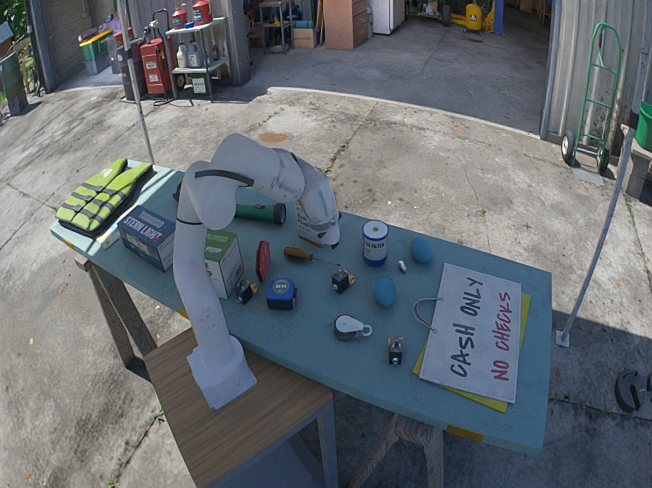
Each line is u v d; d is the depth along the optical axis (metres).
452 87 4.315
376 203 2.753
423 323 0.966
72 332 2.069
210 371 0.904
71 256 2.607
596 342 1.735
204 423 0.887
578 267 2.150
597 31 2.506
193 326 0.821
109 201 1.430
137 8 4.700
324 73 4.795
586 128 3.050
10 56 5.815
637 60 2.379
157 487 1.433
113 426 1.637
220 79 4.793
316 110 3.953
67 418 1.641
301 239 1.251
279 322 1.024
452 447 1.505
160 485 1.441
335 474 1.209
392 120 3.687
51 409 1.668
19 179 3.844
